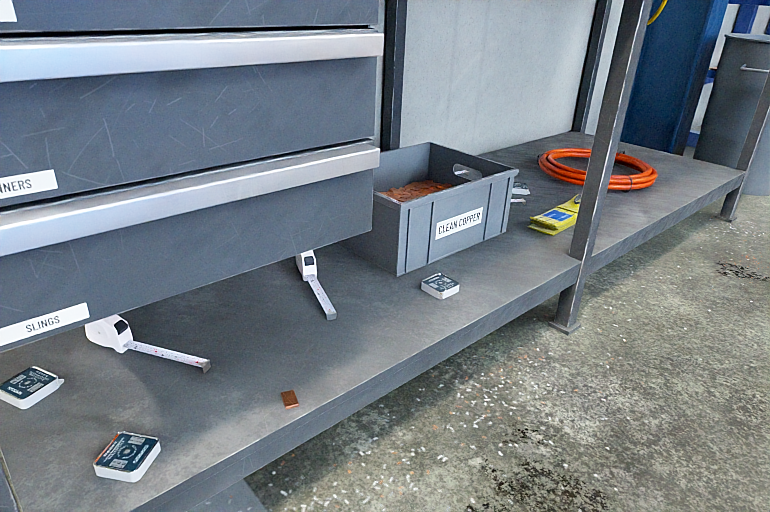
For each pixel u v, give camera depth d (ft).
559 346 4.262
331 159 2.015
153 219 1.633
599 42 7.347
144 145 1.620
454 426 3.445
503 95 6.610
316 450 3.224
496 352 4.159
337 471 3.093
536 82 6.982
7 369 2.772
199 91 1.673
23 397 2.521
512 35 6.311
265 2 1.713
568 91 7.586
